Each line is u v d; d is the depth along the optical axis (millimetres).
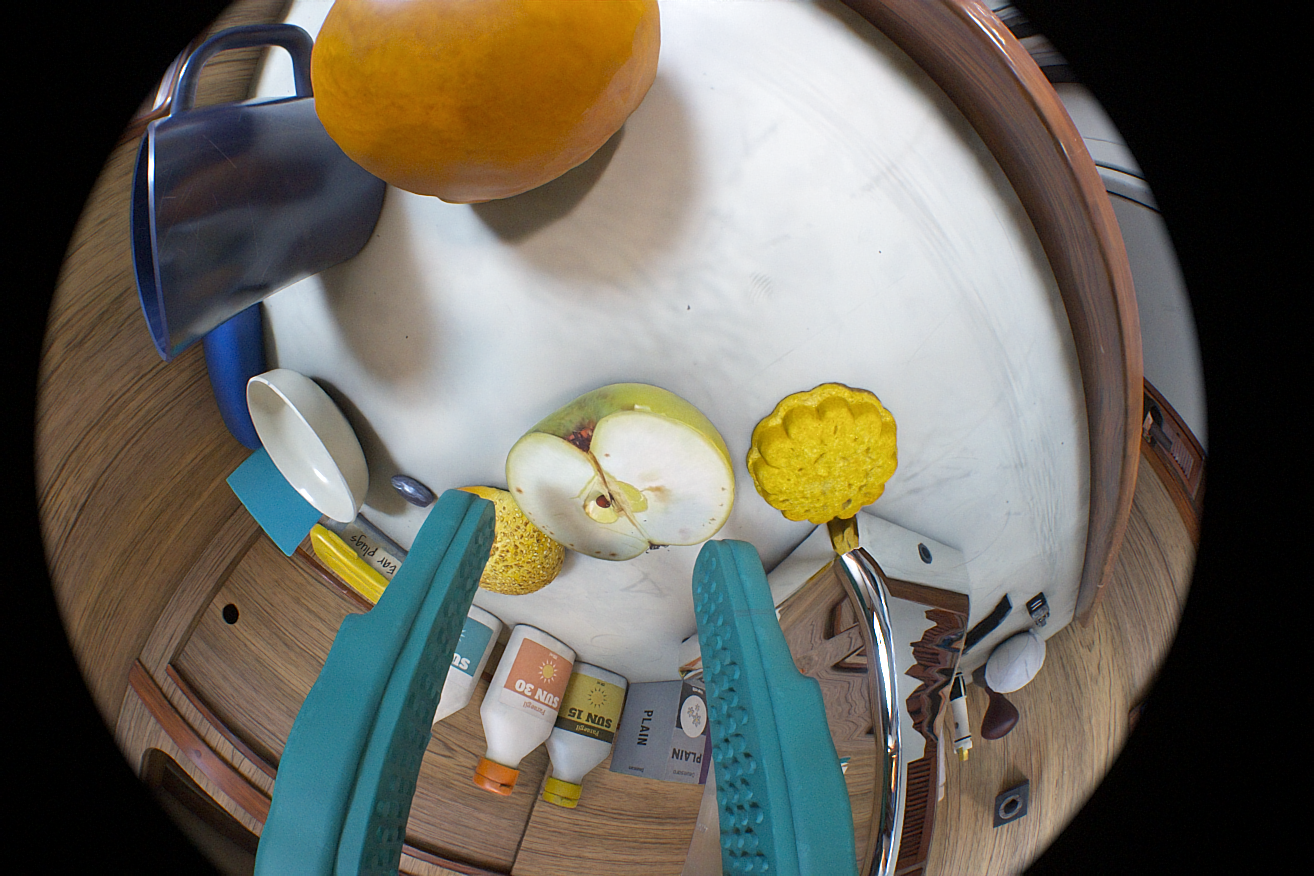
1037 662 123
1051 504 91
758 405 111
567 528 117
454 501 65
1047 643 169
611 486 100
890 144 52
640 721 284
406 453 173
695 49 51
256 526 248
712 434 86
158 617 98
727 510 95
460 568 54
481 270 103
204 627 150
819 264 80
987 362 76
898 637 88
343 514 182
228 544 212
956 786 155
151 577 97
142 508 90
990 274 60
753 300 92
